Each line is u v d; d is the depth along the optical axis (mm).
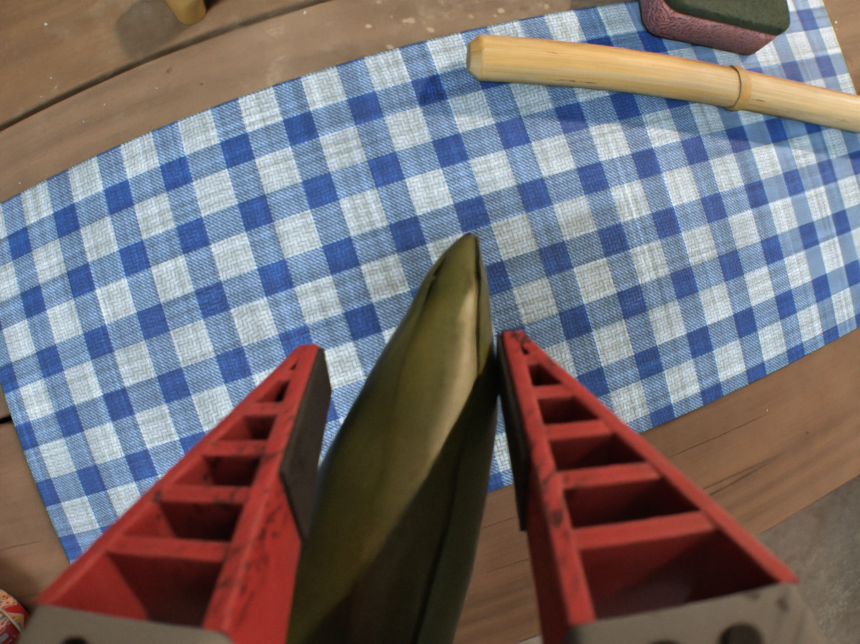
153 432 222
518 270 231
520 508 83
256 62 224
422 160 227
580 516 73
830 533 1147
